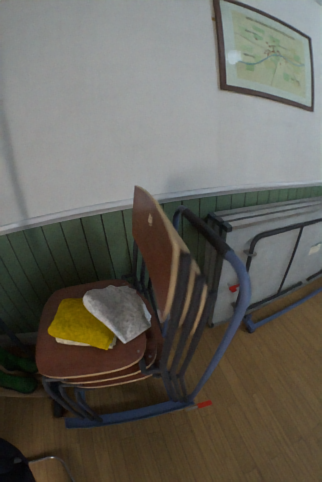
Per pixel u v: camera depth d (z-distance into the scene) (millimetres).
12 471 215
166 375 485
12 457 254
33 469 398
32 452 489
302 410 647
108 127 697
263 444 550
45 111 587
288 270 1130
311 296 1313
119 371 492
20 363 835
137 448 615
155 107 704
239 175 970
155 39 547
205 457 553
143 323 577
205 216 1027
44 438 587
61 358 469
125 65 583
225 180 962
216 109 767
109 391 905
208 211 1017
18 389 710
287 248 1068
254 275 1084
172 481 450
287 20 534
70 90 577
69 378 458
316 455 381
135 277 824
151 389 922
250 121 833
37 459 445
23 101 534
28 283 914
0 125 543
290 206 987
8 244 783
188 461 543
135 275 819
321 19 507
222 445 598
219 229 911
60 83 549
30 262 863
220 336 1207
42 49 447
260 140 899
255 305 1207
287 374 874
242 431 645
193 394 685
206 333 1241
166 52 588
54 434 624
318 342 999
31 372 842
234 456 531
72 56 505
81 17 417
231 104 768
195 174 903
